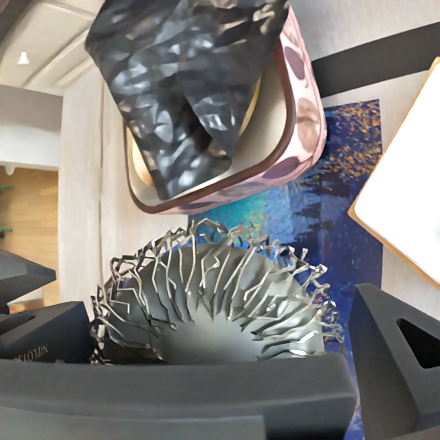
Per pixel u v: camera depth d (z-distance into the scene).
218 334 0.088
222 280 0.089
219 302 0.089
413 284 0.243
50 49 0.741
